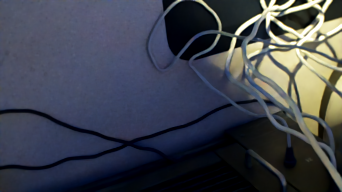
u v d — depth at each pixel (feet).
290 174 3.987
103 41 4.038
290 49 4.600
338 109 4.560
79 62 4.022
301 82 4.733
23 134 4.032
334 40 4.727
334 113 4.591
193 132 4.512
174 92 4.351
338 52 4.778
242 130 4.487
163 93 4.321
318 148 2.709
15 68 3.874
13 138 4.014
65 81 4.027
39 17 3.829
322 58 4.738
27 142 4.060
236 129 4.507
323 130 4.866
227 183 4.618
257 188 3.897
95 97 4.141
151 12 4.098
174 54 4.252
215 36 4.295
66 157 4.200
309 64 4.709
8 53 3.827
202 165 4.170
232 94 4.534
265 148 4.265
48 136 4.103
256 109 4.655
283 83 4.673
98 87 4.126
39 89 3.977
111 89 4.166
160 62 4.238
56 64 3.968
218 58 4.396
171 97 4.354
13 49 3.831
